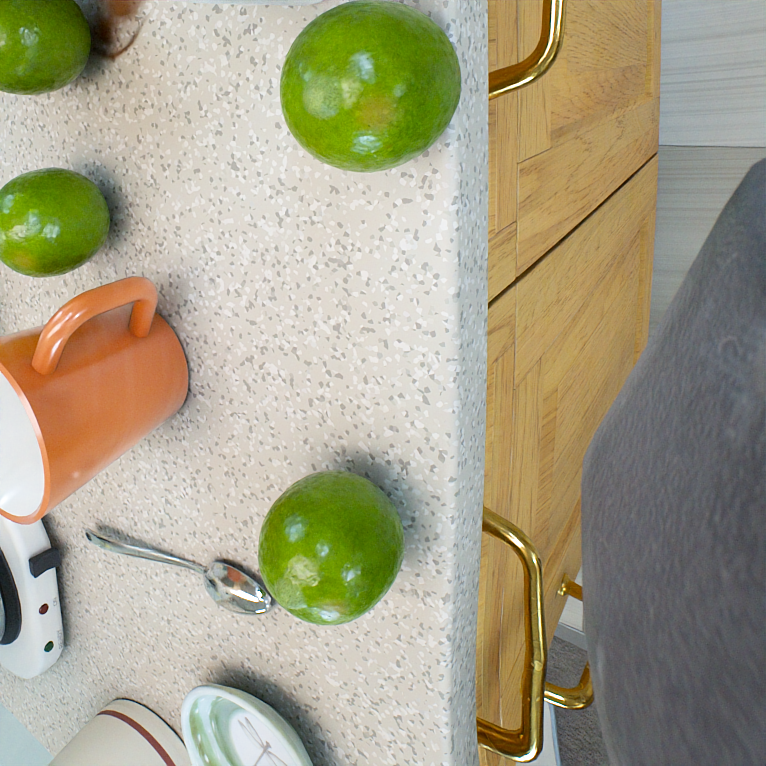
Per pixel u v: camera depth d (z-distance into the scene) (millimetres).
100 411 297
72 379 293
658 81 852
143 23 325
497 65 368
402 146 204
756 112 891
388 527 256
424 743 300
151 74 328
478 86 256
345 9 205
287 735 328
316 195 282
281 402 315
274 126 288
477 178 261
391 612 298
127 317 341
